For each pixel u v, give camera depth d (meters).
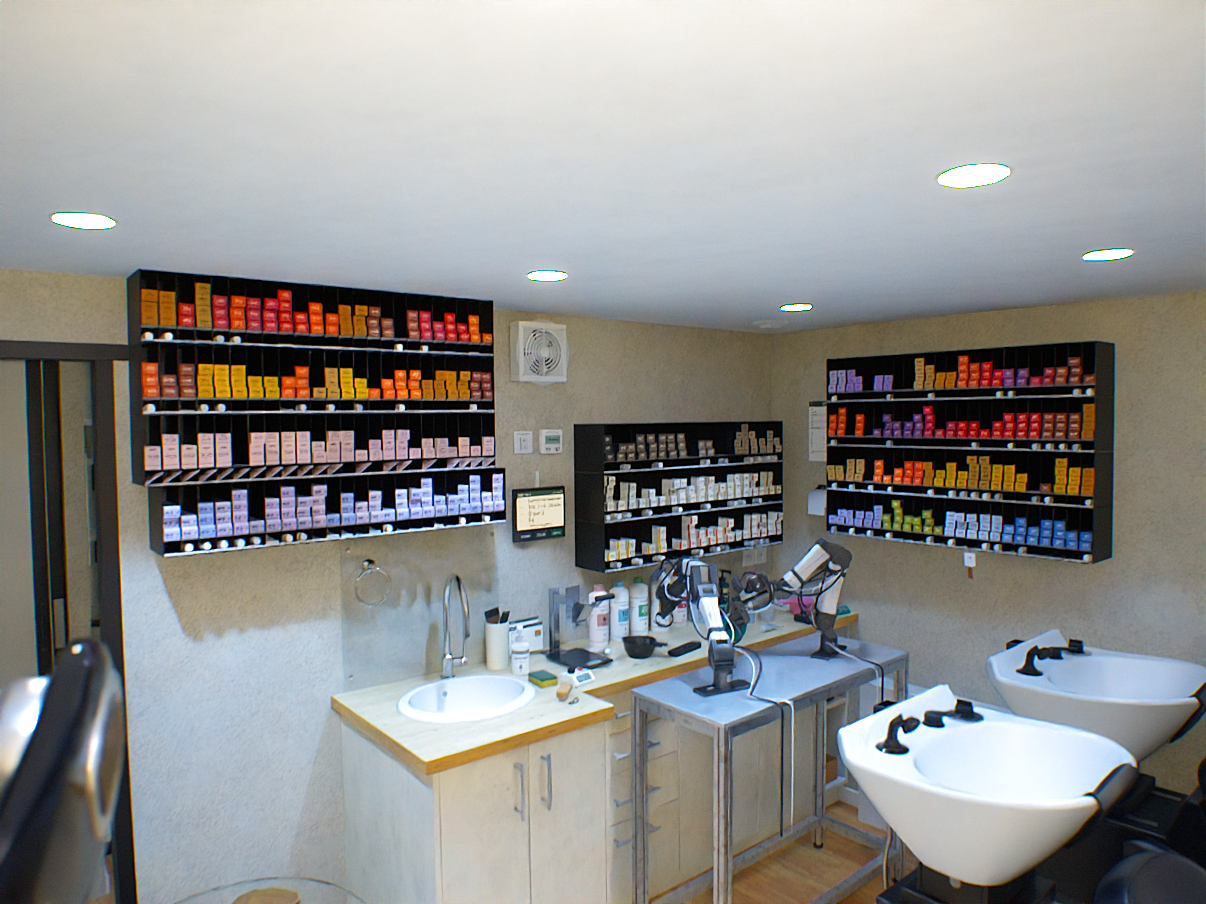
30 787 0.615
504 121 1.090
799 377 3.866
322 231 1.714
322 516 2.406
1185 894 1.685
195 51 0.860
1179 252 1.985
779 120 1.094
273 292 2.341
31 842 0.596
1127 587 2.803
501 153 1.223
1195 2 0.762
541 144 1.185
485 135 1.143
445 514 2.666
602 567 3.112
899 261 2.113
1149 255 2.026
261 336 2.296
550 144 1.185
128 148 1.163
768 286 2.517
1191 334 2.630
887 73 0.940
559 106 1.039
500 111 1.053
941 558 3.340
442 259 2.039
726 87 0.982
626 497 3.177
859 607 3.649
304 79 0.941
